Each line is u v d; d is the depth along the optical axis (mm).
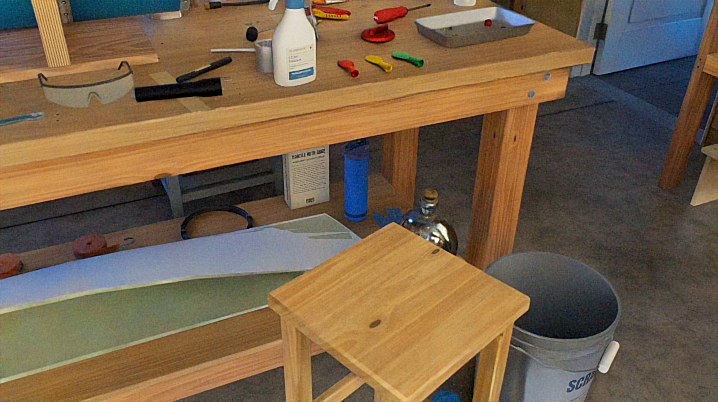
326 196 2026
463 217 2364
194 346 1498
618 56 3555
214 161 1168
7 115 1057
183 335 1527
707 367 1759
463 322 1032
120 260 1557
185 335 1527
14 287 1425
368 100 1208
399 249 1195
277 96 1138
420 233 1658
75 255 1771
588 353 1365
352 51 1341
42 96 1123
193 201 2430
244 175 2174
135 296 1630
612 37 3460
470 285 1110
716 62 2221
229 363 1488
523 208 2422
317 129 1228
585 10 3347
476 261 1737
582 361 1375
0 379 1375
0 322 1539
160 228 1897
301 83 1182
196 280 1688
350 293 1088
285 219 1947
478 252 1718
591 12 3371
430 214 1660
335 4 1635
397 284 1110
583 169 2681
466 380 1708
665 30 3628
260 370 1543
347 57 1310
